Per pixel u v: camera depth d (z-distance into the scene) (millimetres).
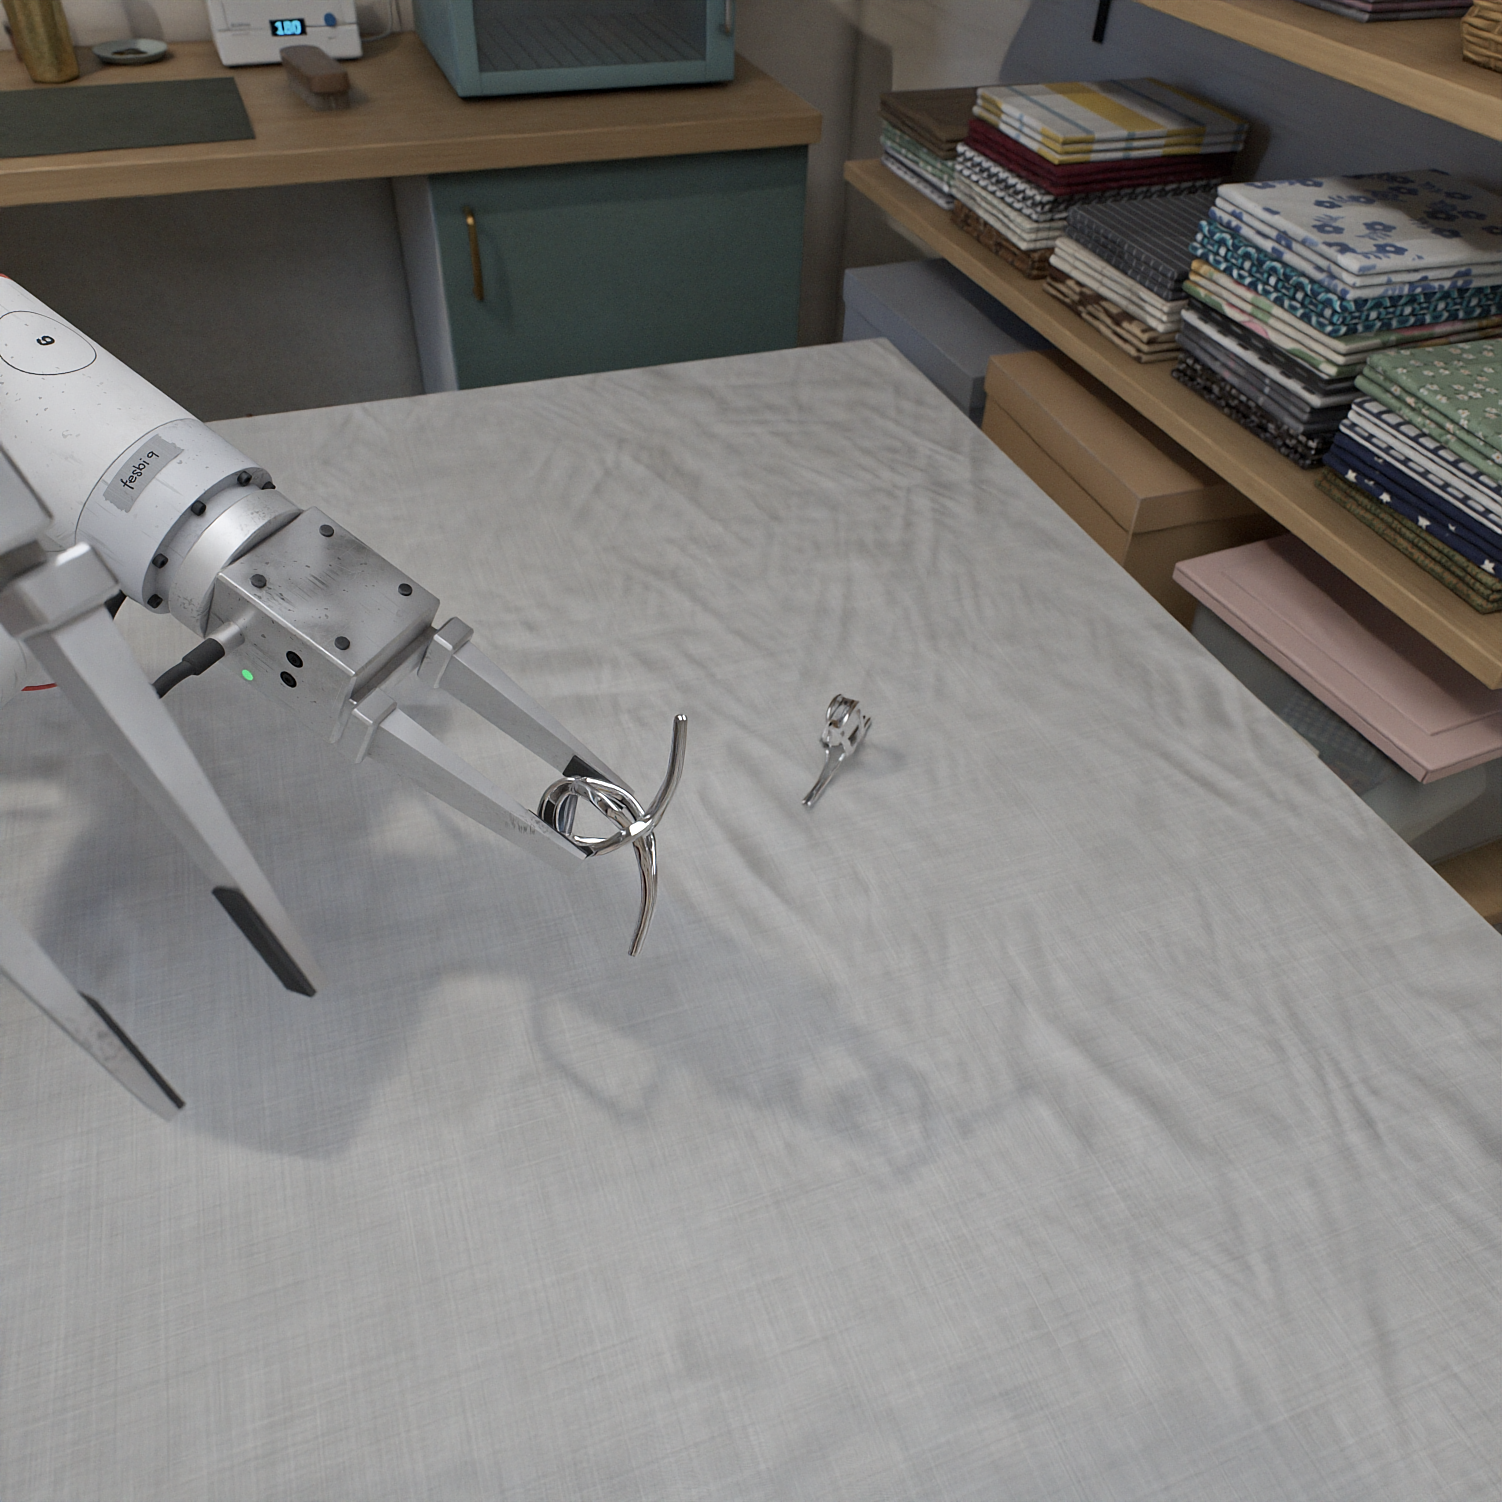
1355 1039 730
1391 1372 587
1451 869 1185
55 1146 652
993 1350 589
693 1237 626
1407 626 1124
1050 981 755
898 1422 564
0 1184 635
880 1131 674
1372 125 1243
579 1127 670
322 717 524
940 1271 617
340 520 1119
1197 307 1135
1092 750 916
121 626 991
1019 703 955
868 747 910
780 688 959
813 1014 731
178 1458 543
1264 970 766
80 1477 536
